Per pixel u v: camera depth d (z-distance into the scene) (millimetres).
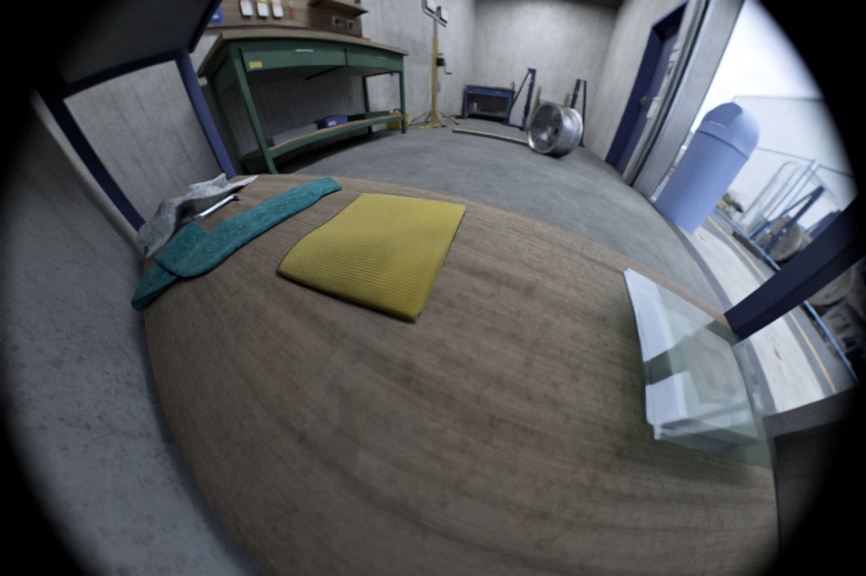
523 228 207
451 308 140
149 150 438
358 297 139
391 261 151
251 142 1036
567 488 66
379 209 219
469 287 152
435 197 249
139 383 93
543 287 152
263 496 60
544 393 101
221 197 302
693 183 653
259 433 82
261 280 158
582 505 58
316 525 57
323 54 703
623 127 1568
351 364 114
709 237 905
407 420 95
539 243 190
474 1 1864
